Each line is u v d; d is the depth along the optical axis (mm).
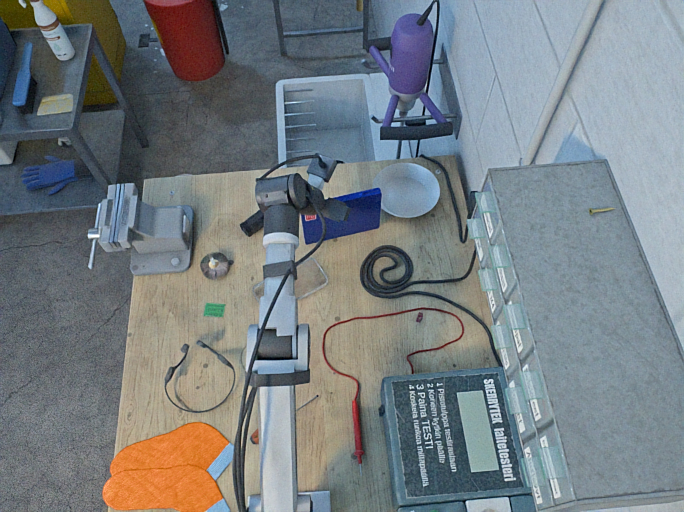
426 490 886
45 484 1843
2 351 2072
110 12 2685
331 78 2280
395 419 941
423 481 892
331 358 1099
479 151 1205
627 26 605
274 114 2618
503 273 640
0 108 1838
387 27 2461
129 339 1127
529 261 606
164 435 1031
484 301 1152
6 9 2199
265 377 784
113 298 2169
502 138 1047
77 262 2250
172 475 996
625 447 510
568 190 650
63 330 2108
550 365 549
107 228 1108
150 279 1192
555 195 647
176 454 1013
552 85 808
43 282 2209
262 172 1326
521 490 884
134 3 3030
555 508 541
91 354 2059
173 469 1000
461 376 974
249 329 836
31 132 1751
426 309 1144
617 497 490
